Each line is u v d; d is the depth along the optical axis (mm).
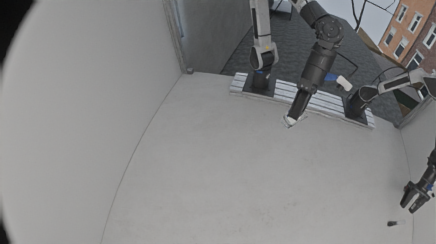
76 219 267
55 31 118
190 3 759
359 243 376
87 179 319
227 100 644
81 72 236
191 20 863
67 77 201
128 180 476
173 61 626
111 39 285
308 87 273
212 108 624
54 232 179
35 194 142
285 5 3585
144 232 398
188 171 501
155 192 463
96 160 351
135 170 495
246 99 648
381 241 365
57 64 161
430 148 371
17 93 81
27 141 125
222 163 516
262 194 470
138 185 470
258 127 583
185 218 430
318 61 281
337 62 2428
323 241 394
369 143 559
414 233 339
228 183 485
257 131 575
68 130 241
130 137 494
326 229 411
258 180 491
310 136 569
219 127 581
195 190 472
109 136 393
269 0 3734
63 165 234
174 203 450
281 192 473
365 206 436
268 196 467
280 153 535
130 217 416
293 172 503
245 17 2343
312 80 303
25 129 117
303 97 327
